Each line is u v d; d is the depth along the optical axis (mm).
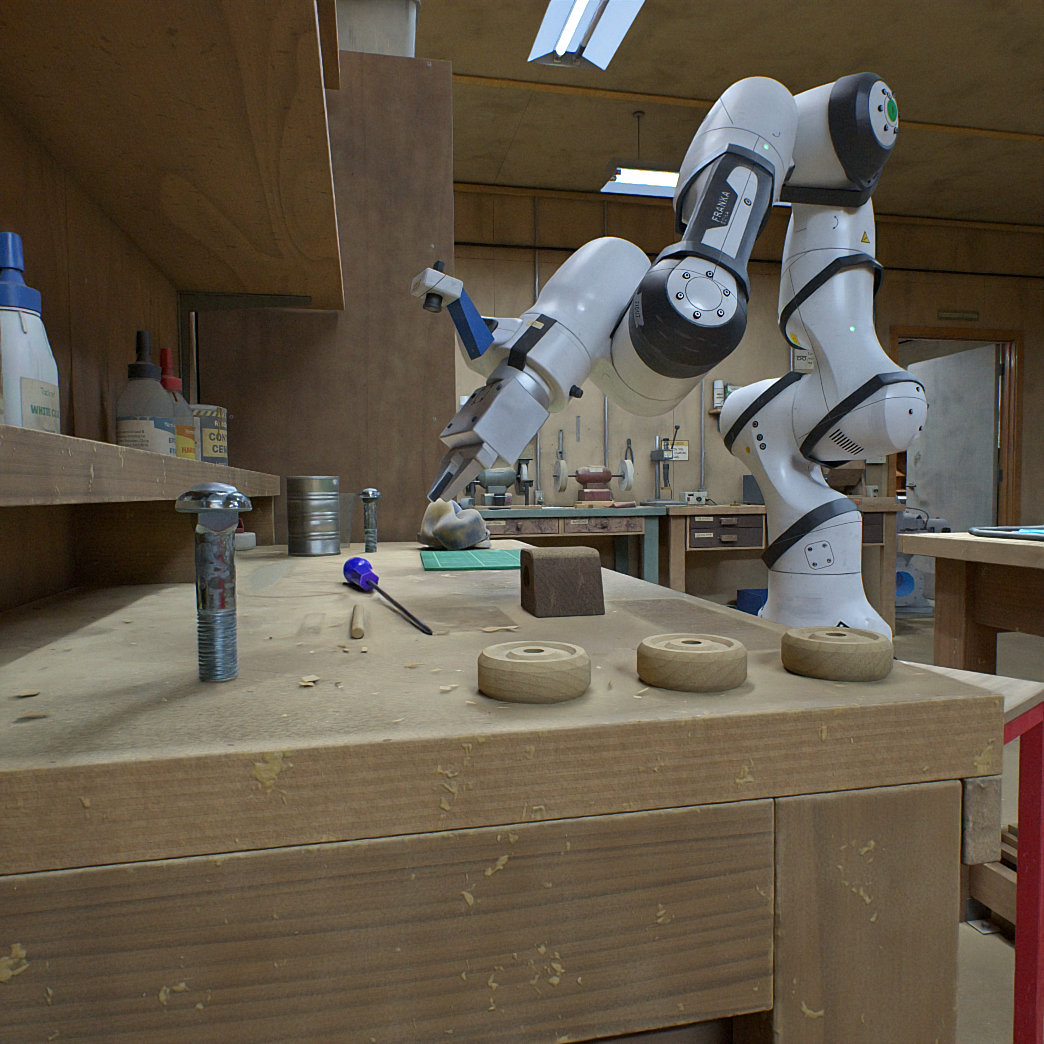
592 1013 295
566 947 292
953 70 3527
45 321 679
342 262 1339
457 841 281
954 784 325
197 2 484
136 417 729
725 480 5232
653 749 296
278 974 270
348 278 1342
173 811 260
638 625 499
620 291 731
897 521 5891
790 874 310
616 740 292
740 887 306
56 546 693
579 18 2582
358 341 1350
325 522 1065
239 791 264
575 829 290
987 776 330
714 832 302
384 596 599
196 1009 264
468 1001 285
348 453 1355
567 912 291
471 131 4083
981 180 4799
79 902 255
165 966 262
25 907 252
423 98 1355
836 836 314
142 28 510
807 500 921
